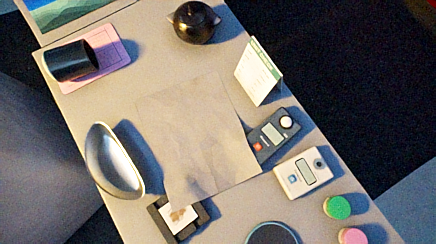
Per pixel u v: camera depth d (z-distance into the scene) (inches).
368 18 70.31
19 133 32.67
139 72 27.31
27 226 37.05
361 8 71.15
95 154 24.67
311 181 23.58
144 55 27.87
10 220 32.95
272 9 70.63
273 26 69.18
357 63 66.53
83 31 28.54
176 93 26.67
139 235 23.00
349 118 62.45
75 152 43.50
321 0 71.67
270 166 24.83
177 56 27.91
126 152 24.98
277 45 67.63
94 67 25.30
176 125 25.74
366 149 60.45
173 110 26.17
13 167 27.21
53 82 26.84
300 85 64.62
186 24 25.33
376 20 70.17
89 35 28.28
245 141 24.26
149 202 23.77
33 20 29.67
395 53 67.50
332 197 22.97
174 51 28.07
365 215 23.77
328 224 23.51
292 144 25.46
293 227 23.39
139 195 22.82
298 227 23.39
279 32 68.70
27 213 34.56
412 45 68.21
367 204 24.04
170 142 25.26
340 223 23.55
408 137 61.40
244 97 26.74
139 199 23.82
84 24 29.66
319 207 23.89
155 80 27.09
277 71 21.40
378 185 58.25
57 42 28.12
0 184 26.93
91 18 29.90
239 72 26.36
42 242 44.78
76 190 40.76
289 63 66.25
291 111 26.40
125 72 27.28
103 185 23.12
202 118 25.98
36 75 64.18
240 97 26.73
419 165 59.65
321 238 23.18
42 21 29.54
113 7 30.35
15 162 27.45
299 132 25.80
